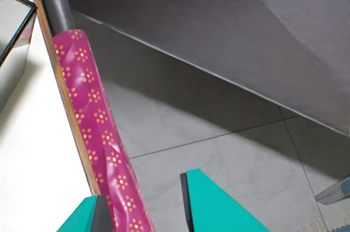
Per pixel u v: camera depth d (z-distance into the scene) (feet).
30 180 1.156
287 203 4.099
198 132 4.090
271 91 3.091
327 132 4.421
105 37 4.142
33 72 1.241
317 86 2.917
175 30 2.879
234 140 4.153
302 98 3.051
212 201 0.460
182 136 4.043
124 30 3.022
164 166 3.924
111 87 4.016
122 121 3.950
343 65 2.706
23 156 1.170
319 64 2.760
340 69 2.739
